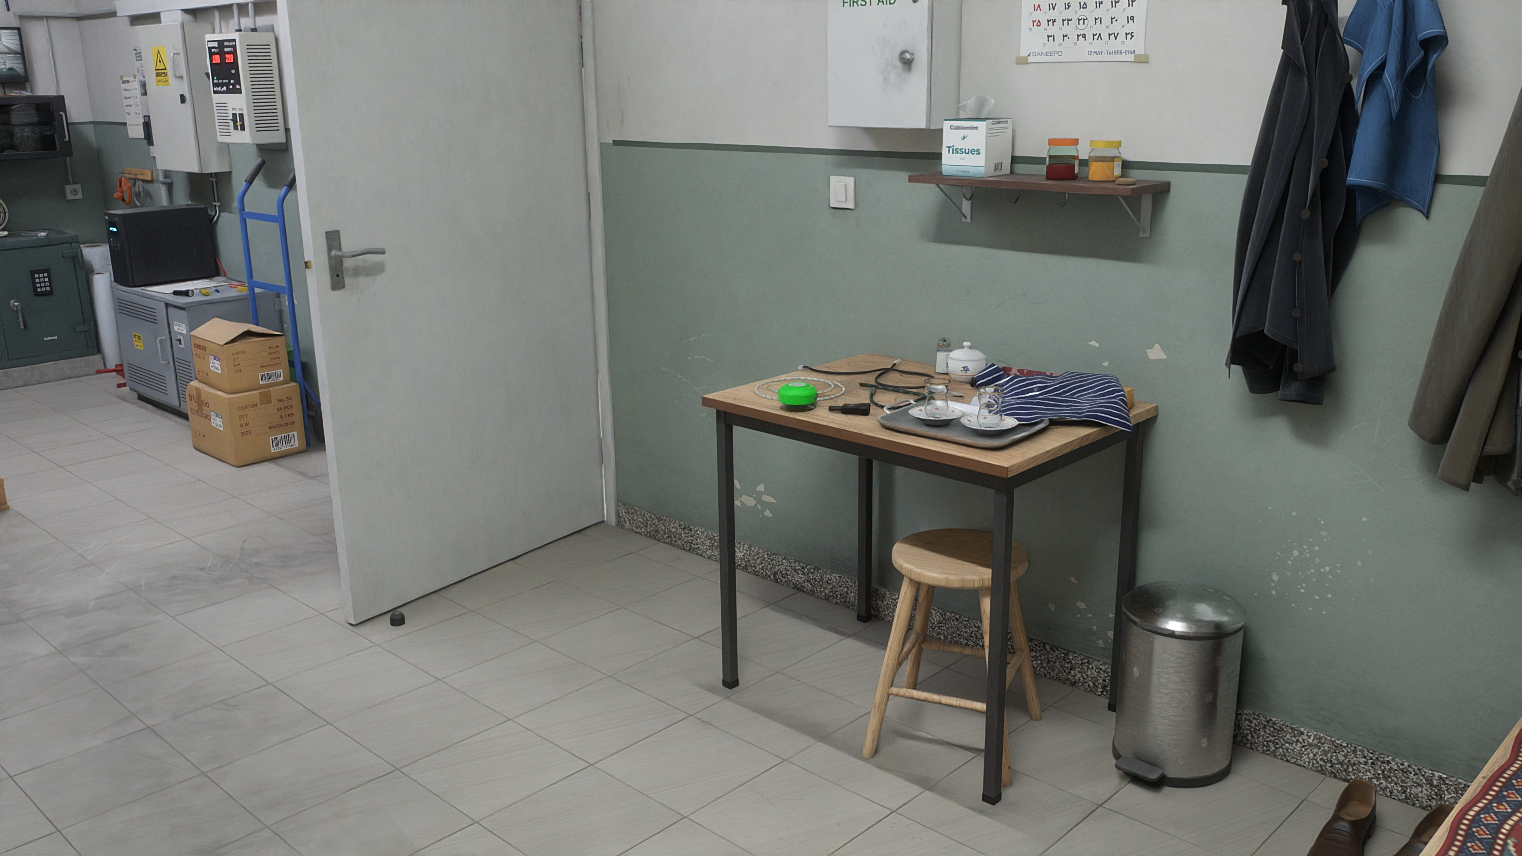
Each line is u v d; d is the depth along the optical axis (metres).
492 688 3.130
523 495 3.945
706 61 3.516
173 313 5.424
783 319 3.519
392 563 3.562
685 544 4.000
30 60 6.455
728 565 3.018
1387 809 2.558
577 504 4.155
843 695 3.069
